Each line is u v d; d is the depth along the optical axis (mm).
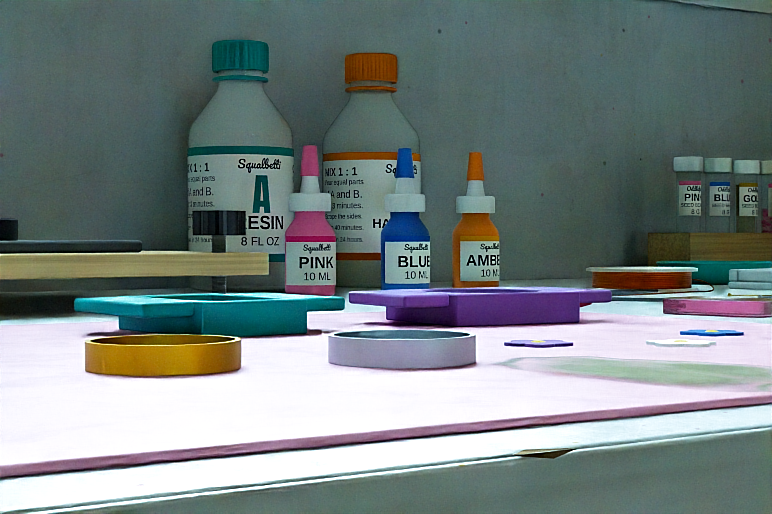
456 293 435
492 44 947
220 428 201
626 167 1018
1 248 550
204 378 273
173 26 815
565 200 985
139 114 803
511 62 957
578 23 991
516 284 866
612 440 200
